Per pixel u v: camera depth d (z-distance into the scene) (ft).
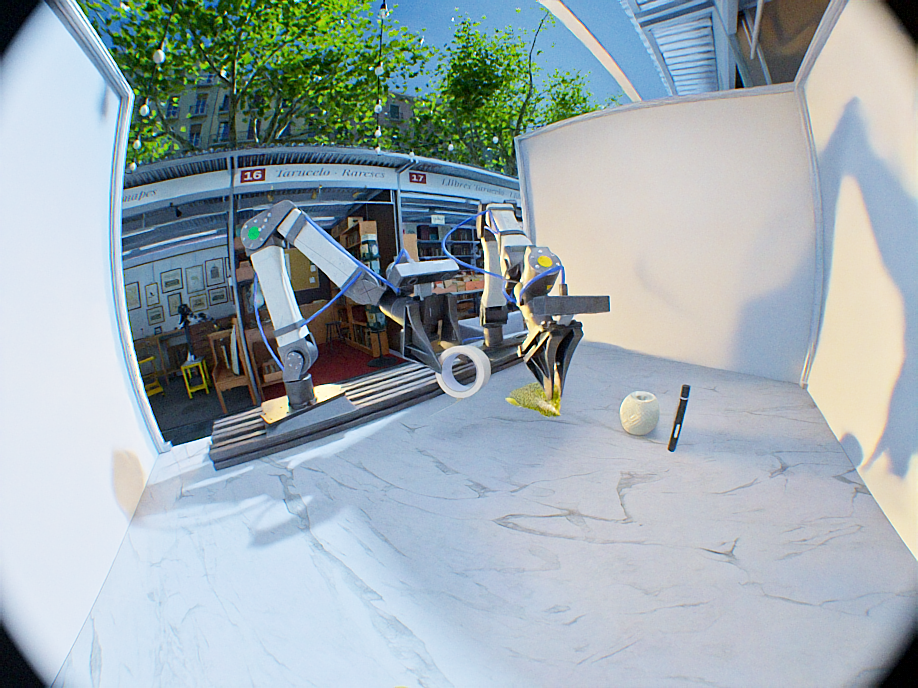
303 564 0.746
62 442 0.335
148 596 0.323
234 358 7.811
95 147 0.475
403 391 2.093
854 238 0.560
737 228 1.663
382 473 1.360
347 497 1.167
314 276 17.469
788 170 1.036
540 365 1.545
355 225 12.291
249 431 1.515
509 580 0.726
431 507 1.118
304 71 13.963
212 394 9.050
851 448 0.496
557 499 1.090
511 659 0.427
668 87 3.686
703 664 0.229
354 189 12.091
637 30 2.301
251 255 1.443
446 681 0.367
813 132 0.696
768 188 1.265
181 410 7.314
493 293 2.671
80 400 0.491
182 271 11.294
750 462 0.888
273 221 1.405
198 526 0.753
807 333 1.246
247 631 0.390
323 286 18.057
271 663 0.318
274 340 11.318
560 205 3.143
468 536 0.946
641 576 0.605
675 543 0.680
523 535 0.923
